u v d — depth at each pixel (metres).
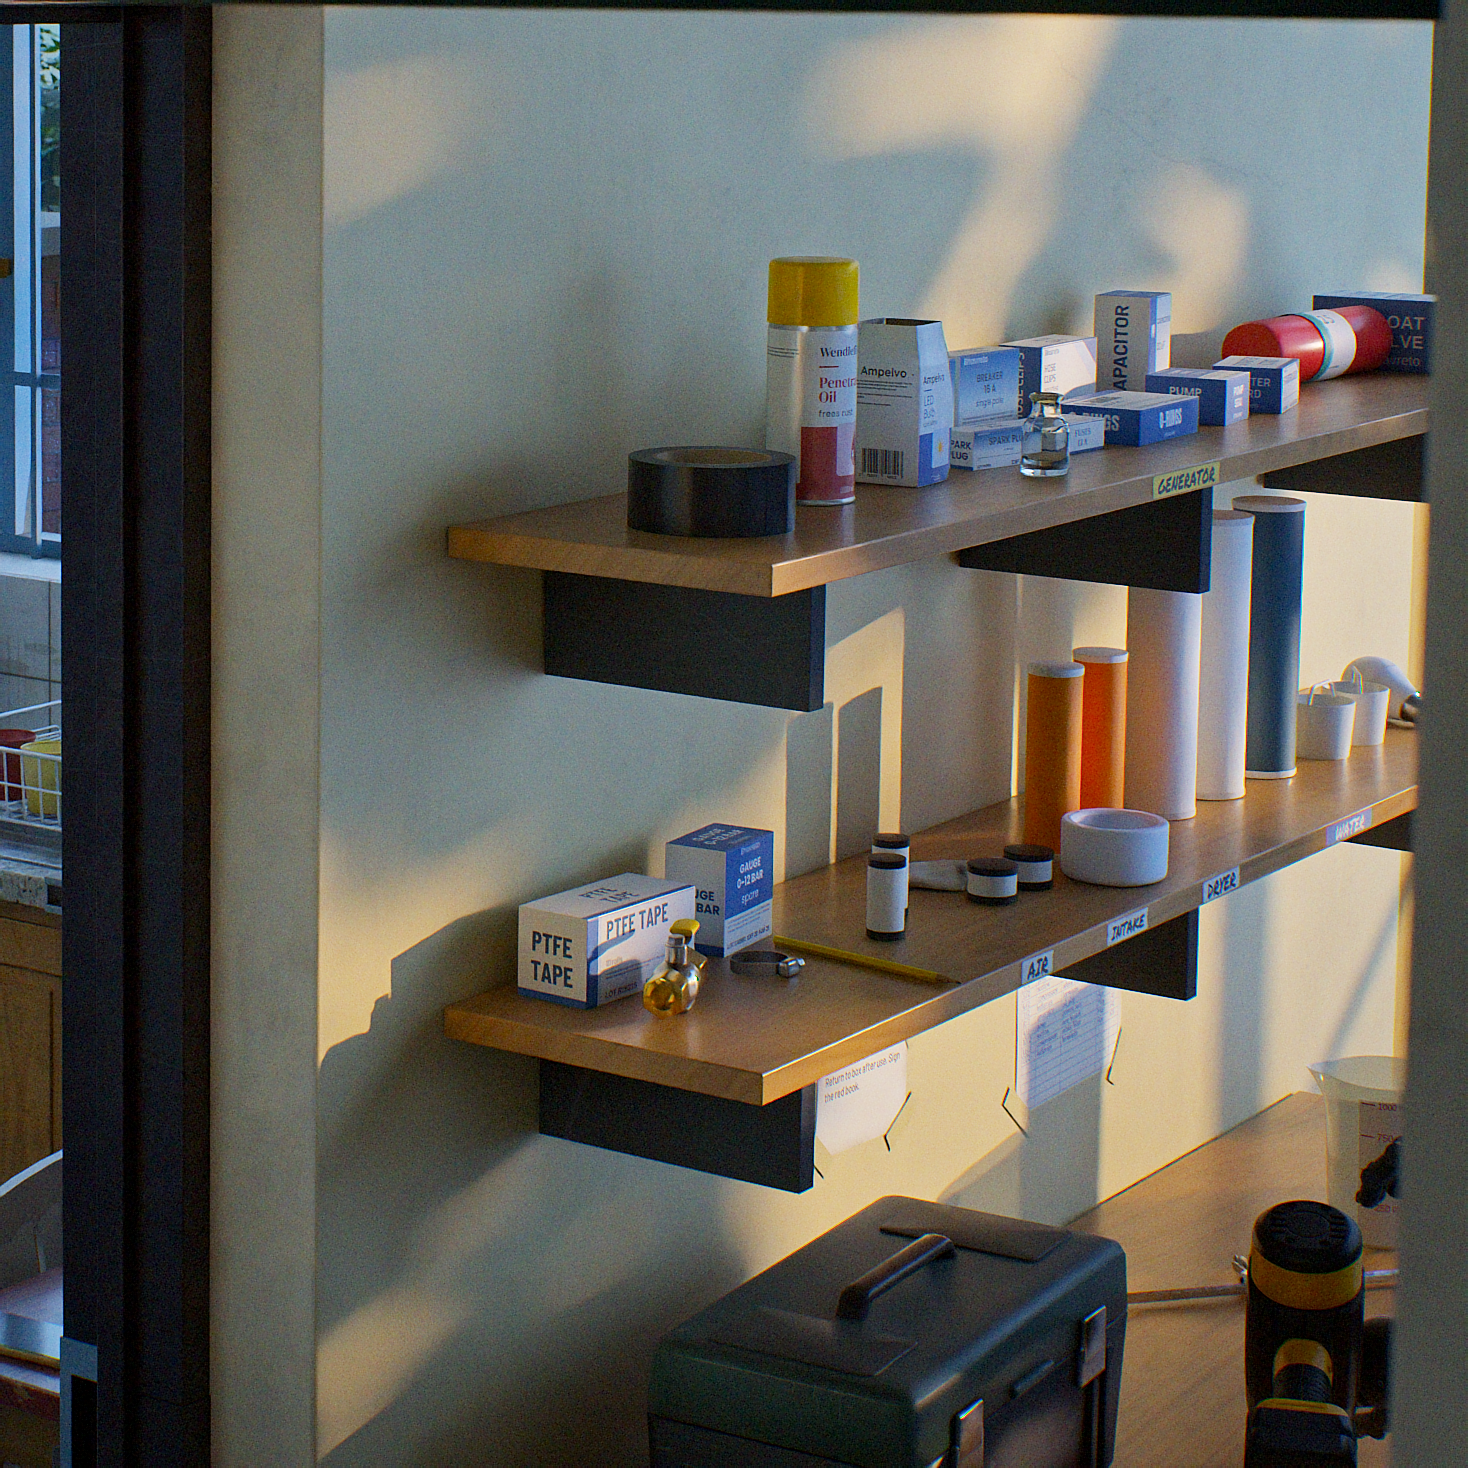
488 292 2.604
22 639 5.493
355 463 2.497
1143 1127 3.560
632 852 2.806
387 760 2.550
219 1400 2.590
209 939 2.556
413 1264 2.619
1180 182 3.471
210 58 2.488
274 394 2.483
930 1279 2.773
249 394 2.496
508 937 2.683
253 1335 2.566
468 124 2.570
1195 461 2.935
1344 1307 2.778
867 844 3.091
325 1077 2.521
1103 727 3.098
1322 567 3.801
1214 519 3.245
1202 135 3.501
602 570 2.505
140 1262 2.583
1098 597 3.399
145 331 2.507
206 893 2.550
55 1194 3.848
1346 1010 3.939
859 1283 2.710
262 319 2.484
